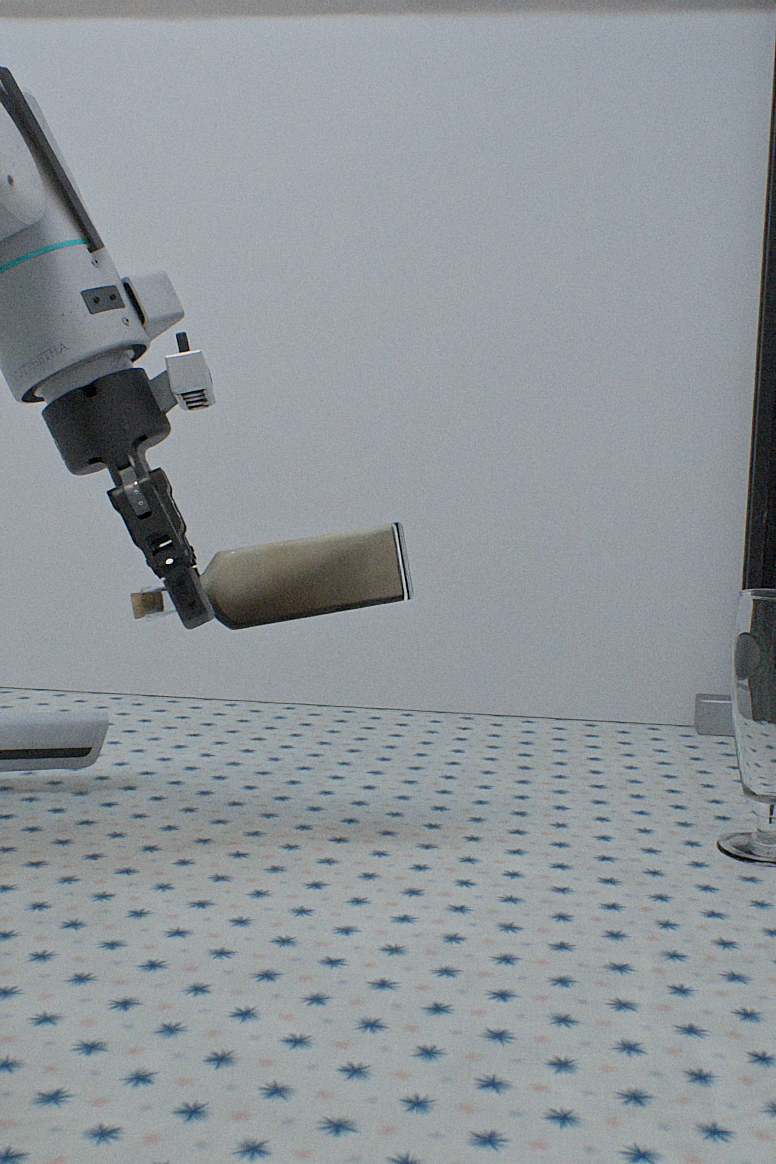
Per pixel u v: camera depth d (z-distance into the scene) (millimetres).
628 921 786
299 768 1121
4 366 835
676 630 1325
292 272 1335
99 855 879
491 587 1345
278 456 1358
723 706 1290
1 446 1396
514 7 1278
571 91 1279
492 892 830
